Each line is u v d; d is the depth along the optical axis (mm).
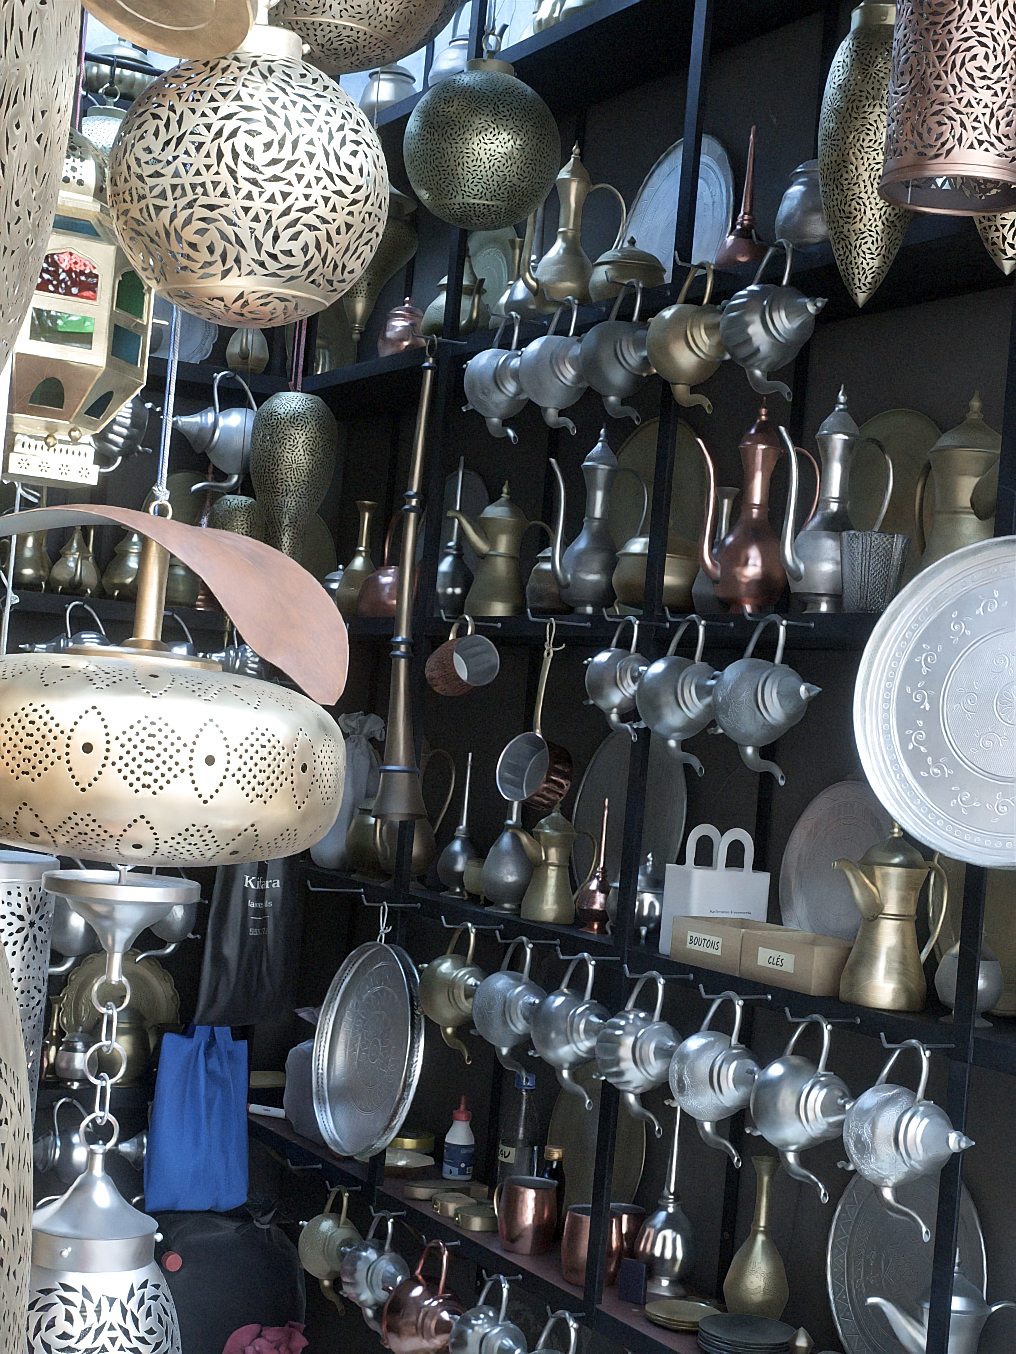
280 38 1342
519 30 3898
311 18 2038
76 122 1685
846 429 2670
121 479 4200
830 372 2976
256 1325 3856
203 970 3638
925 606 2191
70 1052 3971
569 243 3332
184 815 1317
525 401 3226
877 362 2885
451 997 3128
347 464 4408
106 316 1479
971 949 2292
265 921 3743
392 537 4186
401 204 3580
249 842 1353
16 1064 830
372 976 3486
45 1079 4031
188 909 3963
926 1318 2408
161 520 1399
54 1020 4047
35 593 3890
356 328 3588
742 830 2901
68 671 1337
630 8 3124
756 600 2803
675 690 2679
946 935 2629
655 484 2933
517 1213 3159
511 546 3431
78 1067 3965
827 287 2773
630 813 2916
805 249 2676
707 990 2724
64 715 1308
